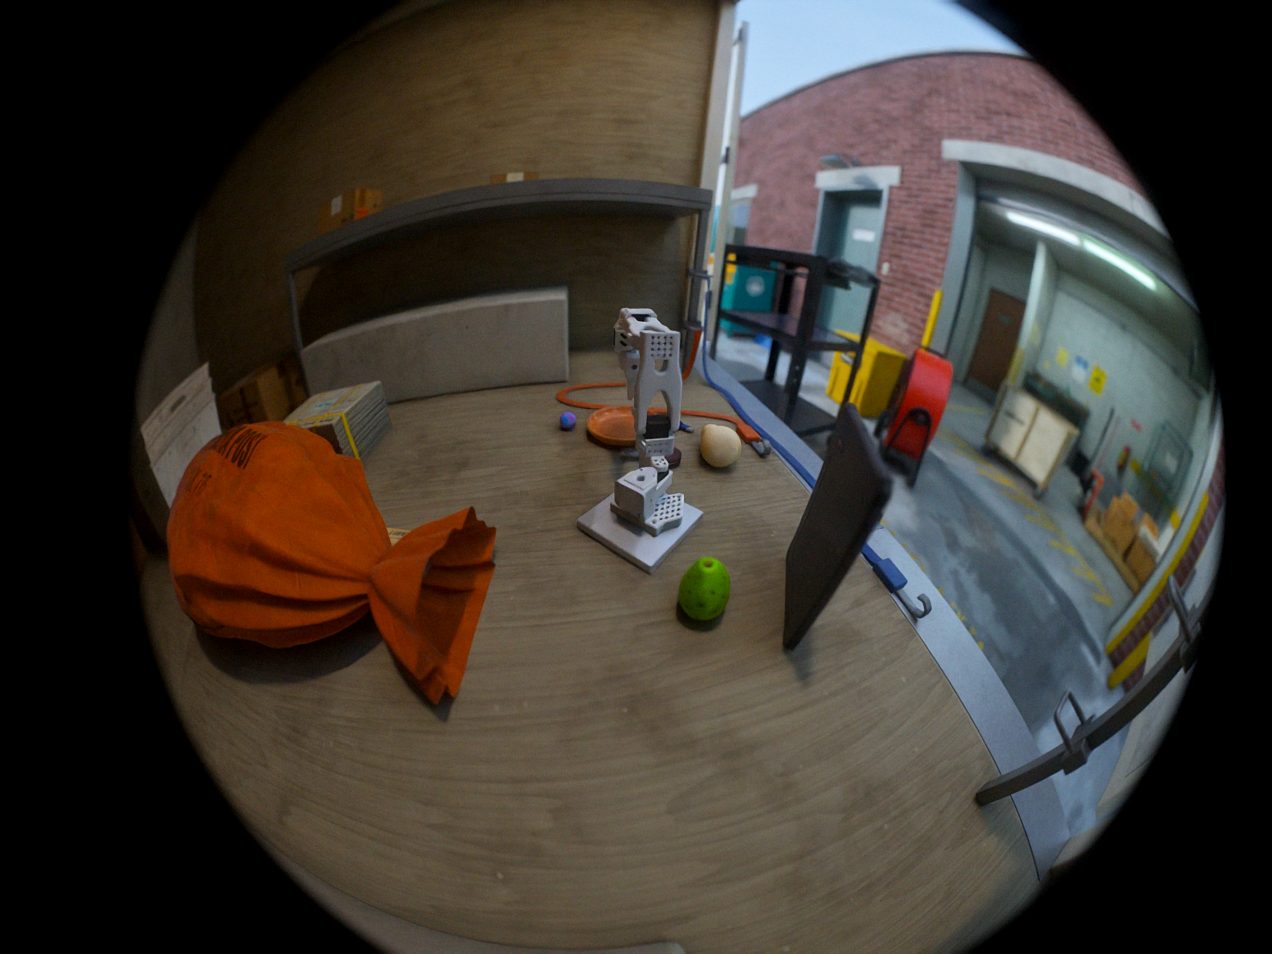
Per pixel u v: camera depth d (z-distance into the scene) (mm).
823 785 232
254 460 193
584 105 671
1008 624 963
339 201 417
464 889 99
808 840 184
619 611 395
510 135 672
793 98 2323
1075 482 2471
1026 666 771
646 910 125
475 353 808
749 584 446
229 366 527
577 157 807
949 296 1862
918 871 115
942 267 1731
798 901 125
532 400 839
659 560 452
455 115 527
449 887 94
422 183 660
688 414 829
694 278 899
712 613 368
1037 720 555
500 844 157
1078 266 1607
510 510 512
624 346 573
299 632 200
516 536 470
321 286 685
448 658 303
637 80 637
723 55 564
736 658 357
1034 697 643
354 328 664
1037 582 1147
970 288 3969
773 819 207
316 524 240
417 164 599
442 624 335
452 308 719
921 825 165
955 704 282
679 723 292
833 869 150
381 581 250
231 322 430
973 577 1203
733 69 692
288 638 189
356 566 258
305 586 203
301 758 116
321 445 311
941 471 1990
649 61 580
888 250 2173
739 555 487
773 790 233
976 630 966
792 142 2737
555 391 893
